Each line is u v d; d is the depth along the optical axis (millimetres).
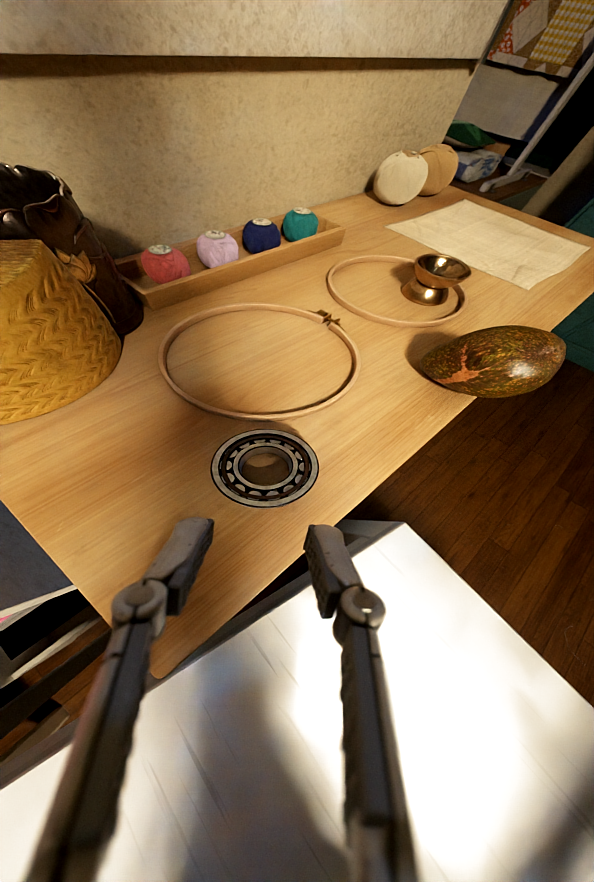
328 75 301
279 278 318
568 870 150
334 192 437
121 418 208
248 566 166
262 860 143
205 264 303
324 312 279
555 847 154
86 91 209
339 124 353
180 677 175
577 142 1331
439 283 287
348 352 267
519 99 1170
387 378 254
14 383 165
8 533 209
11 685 675
